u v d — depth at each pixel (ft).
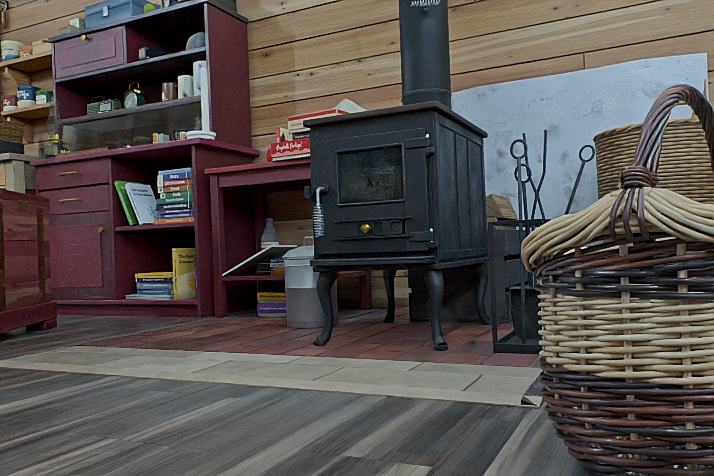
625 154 6.057
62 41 10.182
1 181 9.993
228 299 9.021
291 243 9.423
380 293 8.775
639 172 1.863
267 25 9.581
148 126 10.635
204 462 2.603
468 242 5.709
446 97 6.079
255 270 8.981
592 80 7.387
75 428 3.214
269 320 7.496
